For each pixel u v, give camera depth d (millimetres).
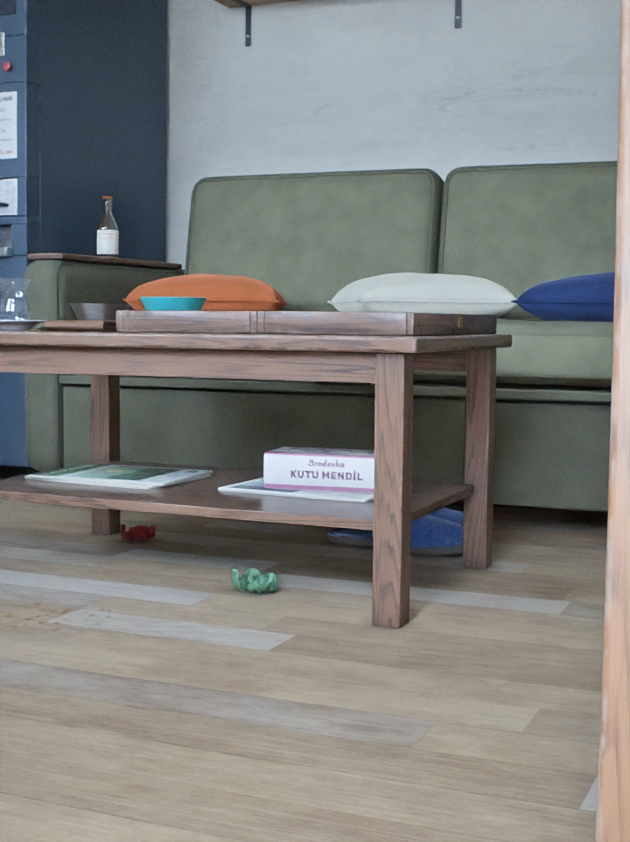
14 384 3210
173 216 3848
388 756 1273
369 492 2070
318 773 1223
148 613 1885
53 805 1132
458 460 2658
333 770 1232
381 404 1789
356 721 1385
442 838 1069
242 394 2851
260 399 2834
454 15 3447
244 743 1309
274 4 3660
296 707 1434
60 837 1062
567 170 3143
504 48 3398
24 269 3171
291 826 1093
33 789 1170
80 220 3382
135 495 2058
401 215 3301
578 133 3336
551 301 2653
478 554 2243
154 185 3737
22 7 3116
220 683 1525
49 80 3219
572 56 3326
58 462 3074
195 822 1099
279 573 2195
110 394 2536
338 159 3617
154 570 2209
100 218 3473
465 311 2792
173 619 1849
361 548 2443
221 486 2180
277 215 3448
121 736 1326
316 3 3607
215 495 2068
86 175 3399
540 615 1895
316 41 3616
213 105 3764
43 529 2623
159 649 1680
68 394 3041
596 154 3322
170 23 3802
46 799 1146
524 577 2177
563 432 2563
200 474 2280
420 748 1298
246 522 2743
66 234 3324
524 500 2607
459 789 1183
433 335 1875
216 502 1989
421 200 3289
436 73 3480
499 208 3193
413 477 2701
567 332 2536
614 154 3303
